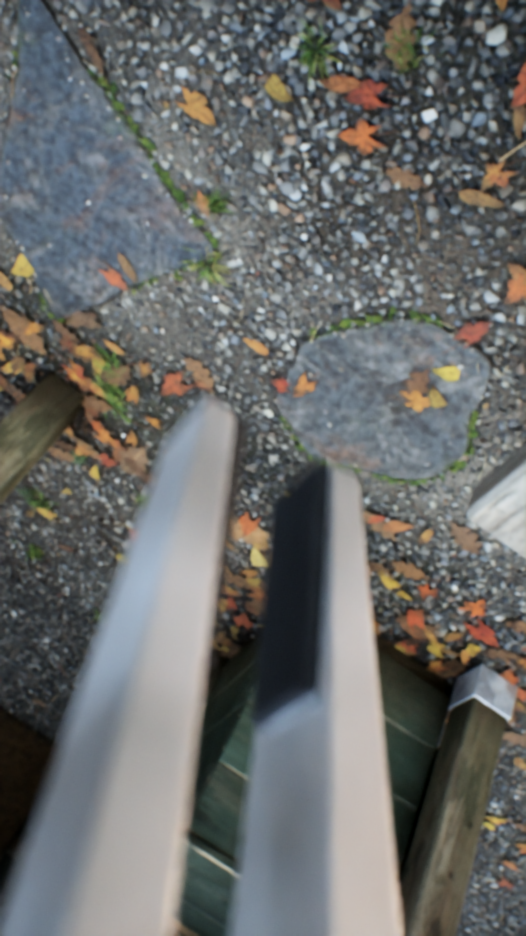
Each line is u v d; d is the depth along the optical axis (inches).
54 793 2.99
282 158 49.94
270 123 48.78
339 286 54.28
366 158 48.11
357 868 2.93
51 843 2.75
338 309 55.30
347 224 51.01
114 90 51.19
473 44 41.97
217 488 3.65
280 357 60.01
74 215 58.41
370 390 58.31
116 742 2.70
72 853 2.54
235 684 74.64
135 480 75.49
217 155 51.36
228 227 54.48
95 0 48.13
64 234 59.86
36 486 82.01
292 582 3.85
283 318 57.33
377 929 2.83
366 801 3.12
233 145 50.65
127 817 2.57
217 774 62.34
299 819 3.15
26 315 67.17
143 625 3.06
